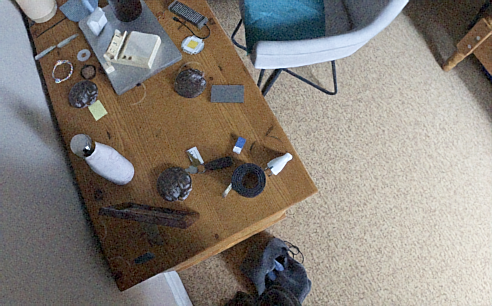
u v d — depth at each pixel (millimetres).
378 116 1730
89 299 671
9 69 795
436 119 1724
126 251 819
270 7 1353
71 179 894
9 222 531
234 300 769
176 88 936
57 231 682
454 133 1700
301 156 1670
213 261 1527
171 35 1004
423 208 1586
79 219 824
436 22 1913
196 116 924
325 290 1483
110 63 930
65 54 992
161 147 899
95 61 981
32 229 591
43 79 1019
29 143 738
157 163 886
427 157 1662
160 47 970
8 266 477
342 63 1824
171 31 1008
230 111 927
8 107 708
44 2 975
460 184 1618
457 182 1621
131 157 891
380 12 1126
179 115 925
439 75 1803
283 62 1272
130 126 917
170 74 964
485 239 1535
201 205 853
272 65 1315
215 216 844
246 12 1361
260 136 905
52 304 538
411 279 1489
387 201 1599
